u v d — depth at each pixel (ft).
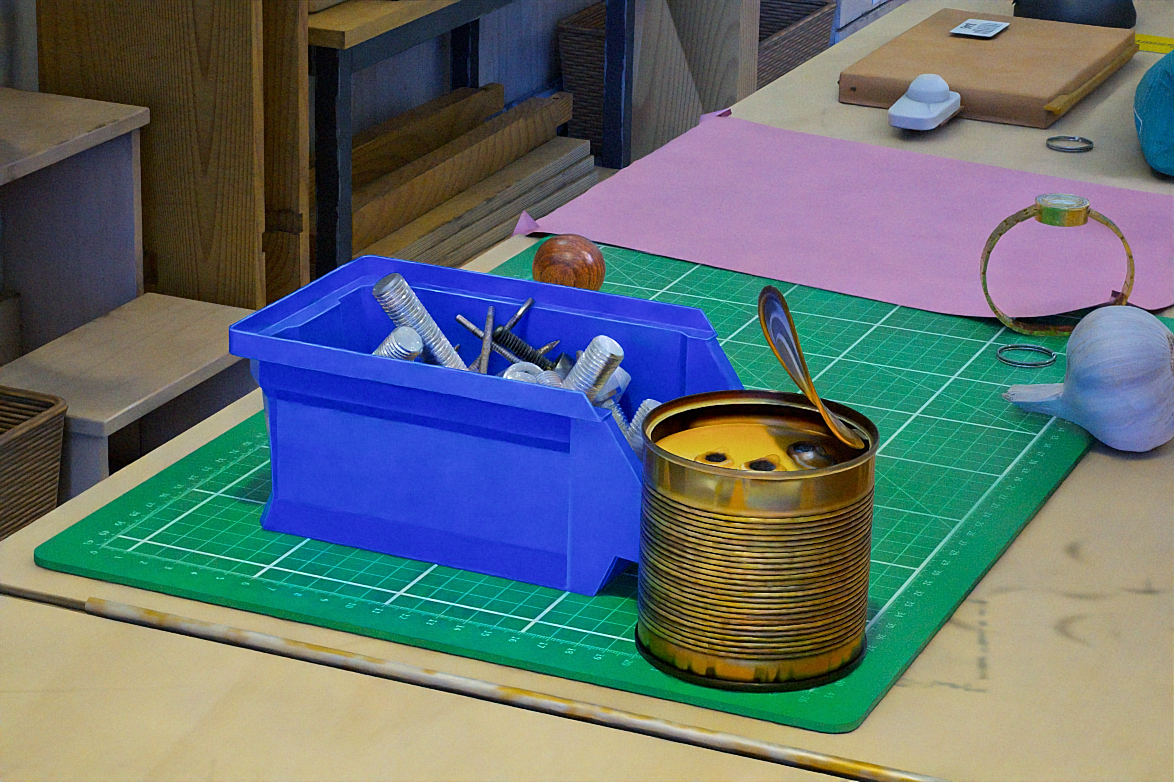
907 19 6.195
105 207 11.908
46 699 3.097
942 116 5.301
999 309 4.267
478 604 3.321
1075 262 4.610
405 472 3.409
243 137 11.807
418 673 3.155
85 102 11.817
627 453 3.282
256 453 3.739
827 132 5.322
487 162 14.485
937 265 4.577
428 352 3.460
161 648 3.221
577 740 3.038
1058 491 3.717
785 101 5.524
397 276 3.437
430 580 3.380
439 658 3.214
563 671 3.171
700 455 3.180
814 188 4.970
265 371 3.443
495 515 3.377
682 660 3.144
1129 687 3.188
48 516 3.561
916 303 4.366
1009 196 4.953
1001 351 4.166
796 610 3.101
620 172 5.033
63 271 12.083
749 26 15.915
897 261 4.590
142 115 11.729
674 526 3.106
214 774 2.949
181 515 3.543
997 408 3.960
